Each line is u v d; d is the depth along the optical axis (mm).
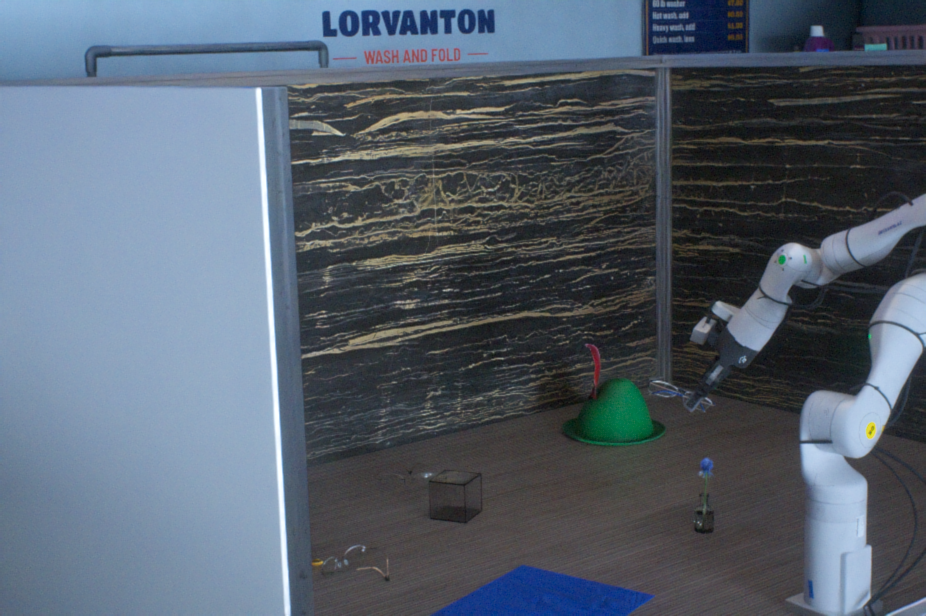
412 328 3175
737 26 7560
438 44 6388
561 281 3435
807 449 2150
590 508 2724
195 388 1593
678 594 2287
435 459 3080
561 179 3393
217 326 1530
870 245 2366
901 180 3047
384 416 3158
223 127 1459
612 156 3486
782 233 3325
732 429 3245
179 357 1614
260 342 1458
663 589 2310
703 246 3529
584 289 3485
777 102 3284
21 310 1998
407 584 2365
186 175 1539
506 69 3218
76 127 1758
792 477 2877
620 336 3582
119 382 1759
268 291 1433
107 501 1843
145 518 1753
